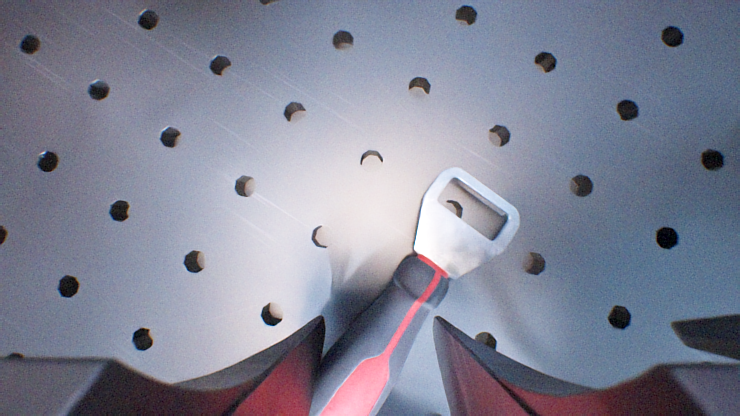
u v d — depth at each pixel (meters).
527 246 0.155
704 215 0.154
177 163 0.162
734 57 0.159
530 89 0.160
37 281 0.159
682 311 0.151
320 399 0.120
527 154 0.158
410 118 0.161
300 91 0.163
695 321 0.079
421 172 0.159
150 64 0.166
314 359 0.120
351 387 0.119
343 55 0.164
